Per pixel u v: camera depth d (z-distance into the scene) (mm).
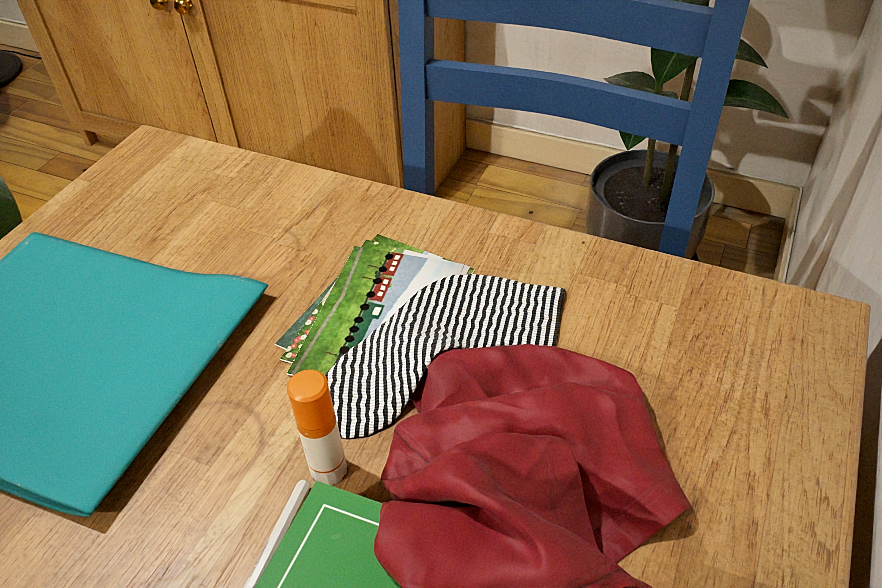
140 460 550
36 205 1971
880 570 490
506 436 479
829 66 1570
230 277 659
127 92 1914
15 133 2210
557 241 698
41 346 622
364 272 673
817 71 1586
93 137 2149
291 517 506
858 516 573
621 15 880
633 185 1599
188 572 490
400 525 442
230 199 758
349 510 467
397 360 585
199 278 671
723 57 850
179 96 1846
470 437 511
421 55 988
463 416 523
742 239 1787
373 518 463
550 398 525
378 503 470
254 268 687
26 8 1846
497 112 1978
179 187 774
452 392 558
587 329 622
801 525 498
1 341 628
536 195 1928
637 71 1577
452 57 1812
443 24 1712
